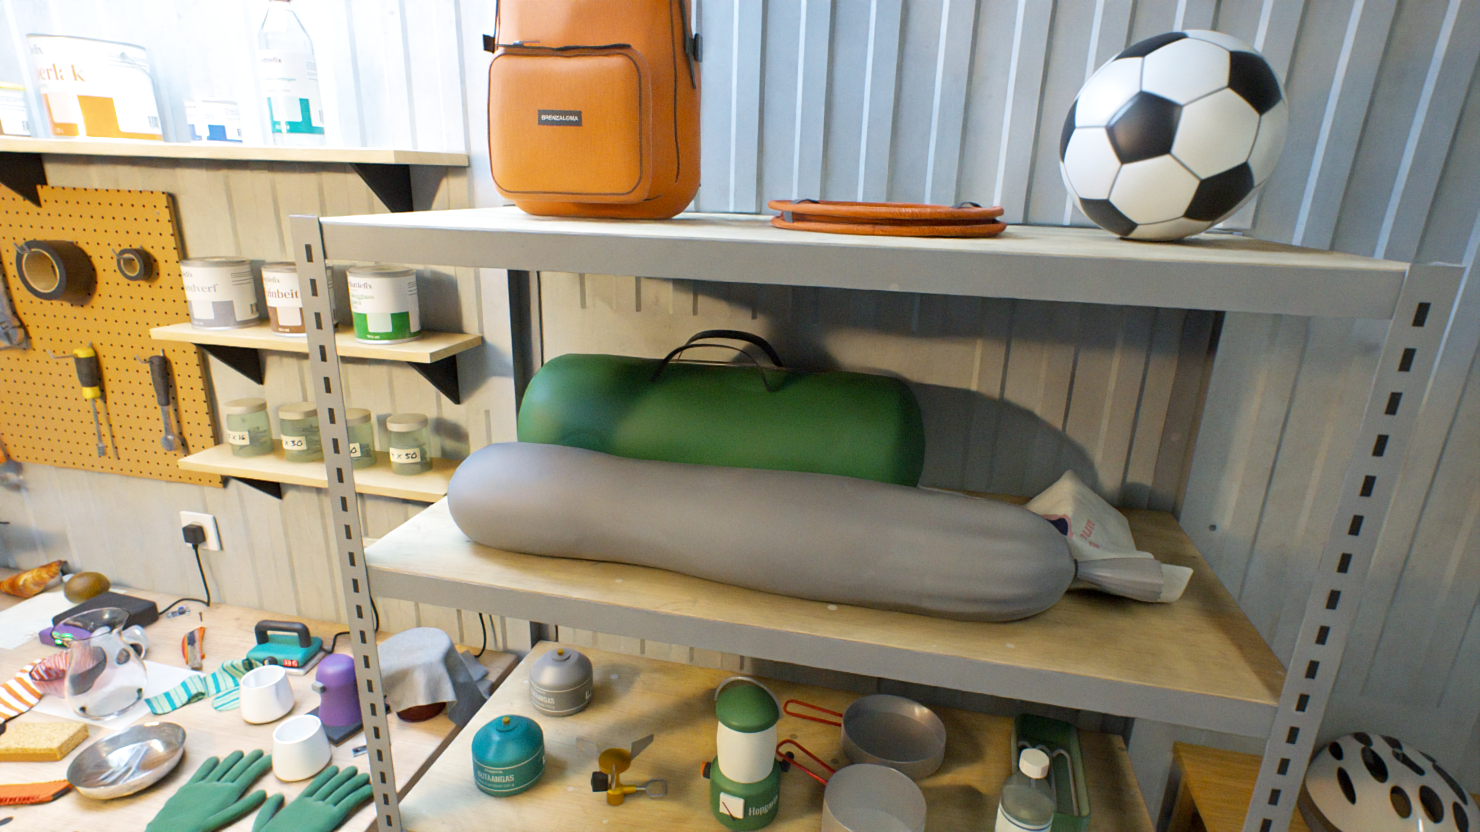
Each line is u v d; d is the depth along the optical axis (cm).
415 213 103.1
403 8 126.2
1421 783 106.7
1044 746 129.9
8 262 158.2
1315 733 76.1
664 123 96.3
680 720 135.2
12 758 128.4
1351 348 109.4
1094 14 104.9
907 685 142.1
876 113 114.2
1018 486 126.4
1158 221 82.5
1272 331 111.1
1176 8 102.6
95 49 125.2
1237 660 83.3
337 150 114.8
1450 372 107.3
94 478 174.1
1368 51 99.0
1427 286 63.1
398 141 132.8
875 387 110.0
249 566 170.5
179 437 161.8
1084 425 121.2
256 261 147.3
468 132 129.9
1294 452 115.4
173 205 147.9
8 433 172.7
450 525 109.8
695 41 96.1
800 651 87.1
